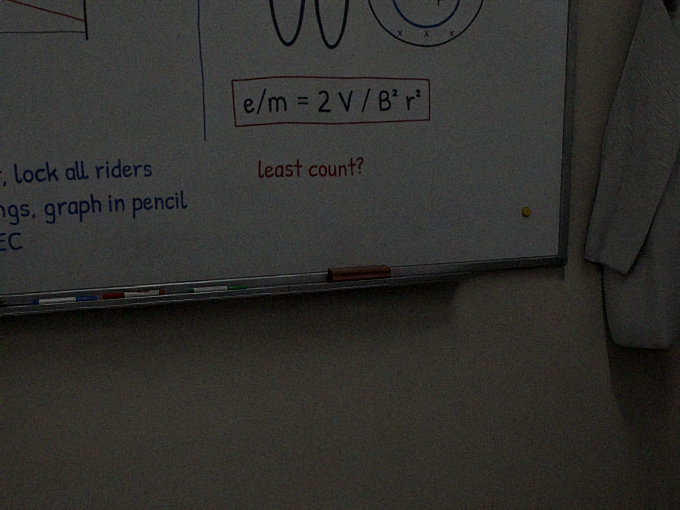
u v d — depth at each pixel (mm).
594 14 2097
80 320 1859
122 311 1883
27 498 1894
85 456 1916
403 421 2141
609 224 2175
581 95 2126
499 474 2255
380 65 1943
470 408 2192
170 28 1793
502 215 2105
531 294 2186
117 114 1792
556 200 2142
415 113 1989
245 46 1846
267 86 1875
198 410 1976
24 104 1735
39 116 1747
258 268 1943
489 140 2058
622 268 2162
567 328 2237
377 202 2001
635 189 2114
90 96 1770
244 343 1980
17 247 1780
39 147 1758
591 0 2088
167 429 1962
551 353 2236
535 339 2213
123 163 1814
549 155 2114
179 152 1844
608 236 2183
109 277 1847
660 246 2094
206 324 1945
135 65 1785
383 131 1974
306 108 1910
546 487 2307
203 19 1810
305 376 2040
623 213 2148
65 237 1805
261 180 1909
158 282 1881
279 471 2064
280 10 1854
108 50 1764
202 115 1845
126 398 1920
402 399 2129
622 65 2146
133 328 1897
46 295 1807
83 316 1860
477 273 2128
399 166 2001
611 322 2227
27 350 1837
